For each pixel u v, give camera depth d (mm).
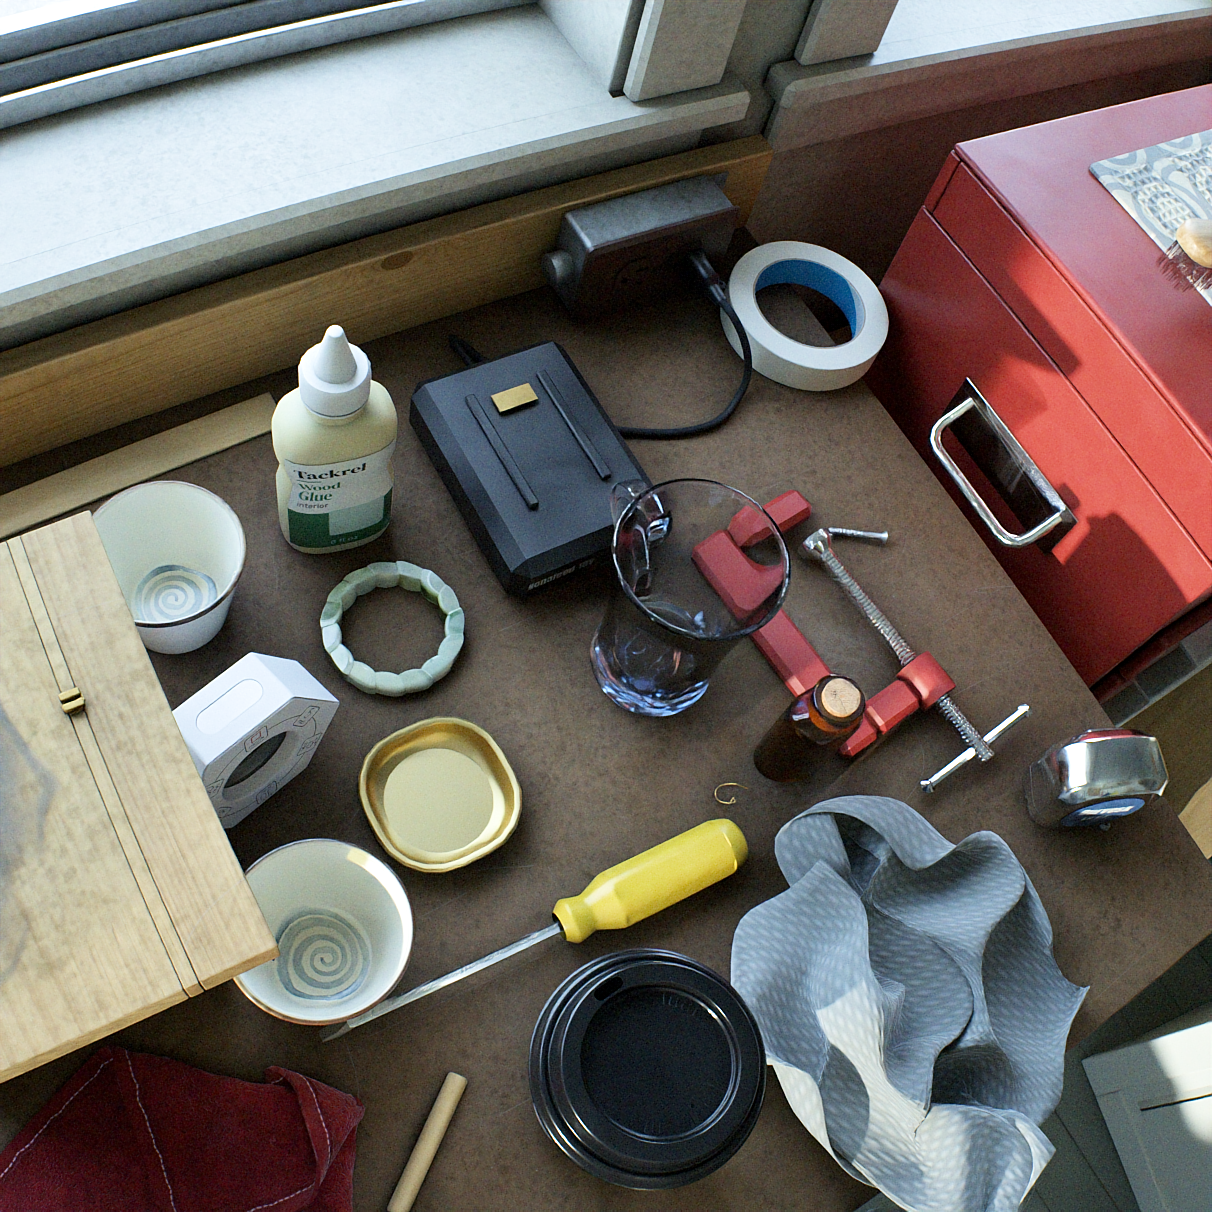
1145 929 658
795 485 763
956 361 795
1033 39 881
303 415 577
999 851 632
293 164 651
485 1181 525
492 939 584
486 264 748
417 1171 513
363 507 639
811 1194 551
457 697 645
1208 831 954
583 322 794
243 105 667
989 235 727
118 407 668
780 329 828
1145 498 694
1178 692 1018
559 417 702
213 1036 531
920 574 750
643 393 775
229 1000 541
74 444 670
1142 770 628
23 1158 479
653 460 750
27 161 615
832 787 665
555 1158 537
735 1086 447
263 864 517
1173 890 675
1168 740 991
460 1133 534
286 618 646
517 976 578
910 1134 543
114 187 617
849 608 726
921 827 633
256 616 643
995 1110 567
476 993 569
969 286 758
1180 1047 1304
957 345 788
